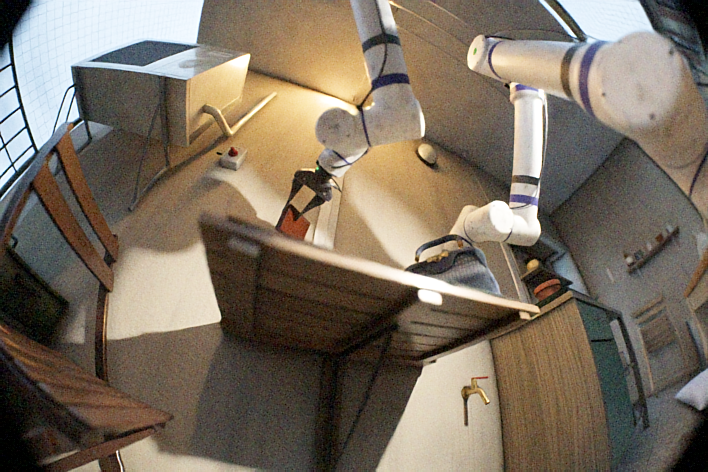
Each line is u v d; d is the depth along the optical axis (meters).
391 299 0.367
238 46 1.589
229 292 0.400
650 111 0.117
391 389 0.651
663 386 0.657
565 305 0.641
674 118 0.088
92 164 0.617
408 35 1.531
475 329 0.482
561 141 2.005
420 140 2.122
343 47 1.646
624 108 0.157
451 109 1.991
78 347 0.311
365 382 0.639
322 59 1.729
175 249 0.639
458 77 1.750
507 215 0.583
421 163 1.771
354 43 1.617
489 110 1.935
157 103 0.616
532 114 0.579
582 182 2.343
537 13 1.128
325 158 0.668
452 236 0.690
